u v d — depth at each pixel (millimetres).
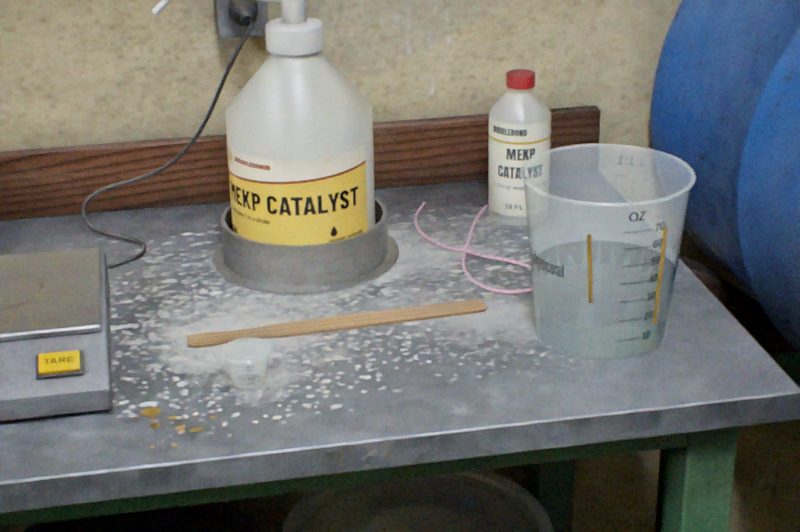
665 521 1442
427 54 1770
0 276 1433
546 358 1376
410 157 1787
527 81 1621
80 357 1303
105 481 1213
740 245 1596
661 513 1927
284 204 1502
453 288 1524
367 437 1250
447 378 1344
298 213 1505
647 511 2118
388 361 1377
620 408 1286
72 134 1730
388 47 1758
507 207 1667
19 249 1644
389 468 1307
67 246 1649
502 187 1660
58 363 1292
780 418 1315
